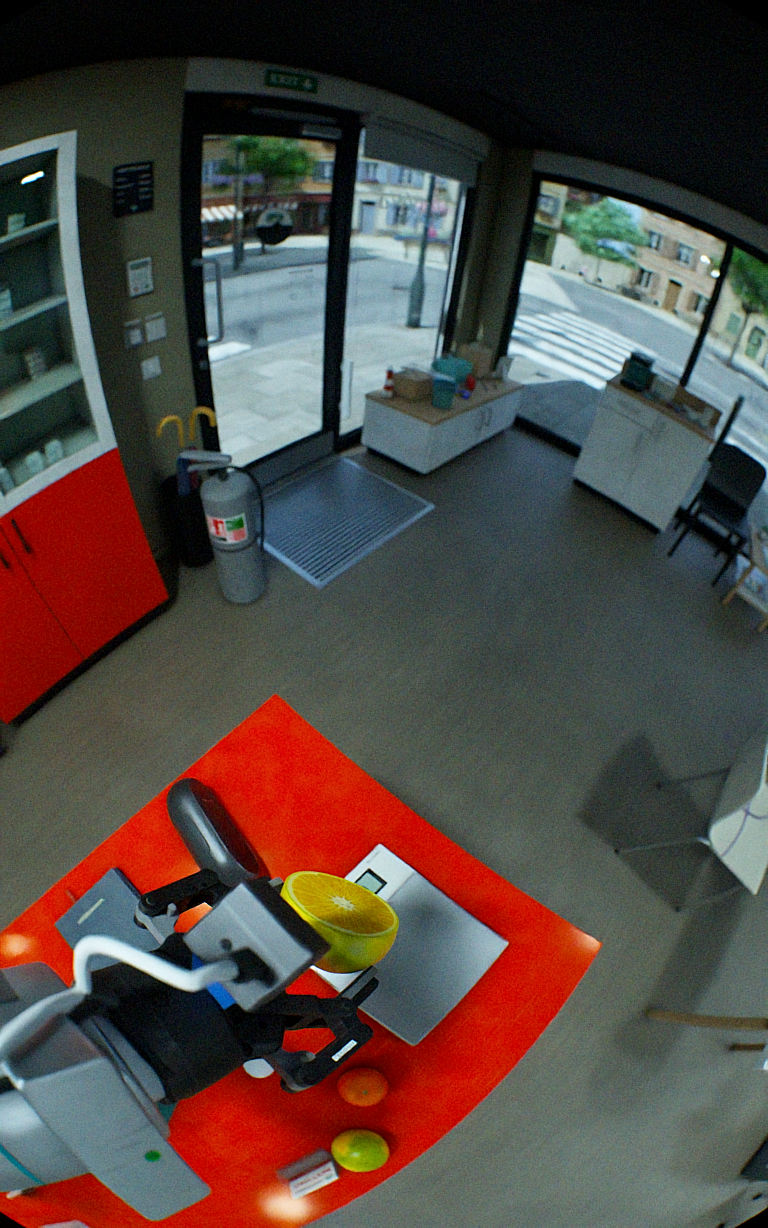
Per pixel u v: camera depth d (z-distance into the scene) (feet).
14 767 4.324
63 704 5.060
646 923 3.848
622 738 5.555
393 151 4.540
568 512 8.865
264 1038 0.437
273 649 6.037
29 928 1.291
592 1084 2.449
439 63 2.014
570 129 3.474
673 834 4.613
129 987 0.361
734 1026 1.771
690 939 3.606
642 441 7.656
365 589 6.886
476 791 5.000
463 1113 1.000
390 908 0.841
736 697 6.123
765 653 6.880
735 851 3.088
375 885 1.696
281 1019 0.491
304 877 0.850
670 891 4.094
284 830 1.906
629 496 8.629
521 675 6.121
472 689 5.914
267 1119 0.920
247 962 0.373
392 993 1.349
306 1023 0.534
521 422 11.189
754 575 7.554
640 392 7.293
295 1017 0.539
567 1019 3.133
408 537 7.757
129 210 2.857
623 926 3.858
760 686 6.318
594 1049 2.802
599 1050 2.781
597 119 2.651
